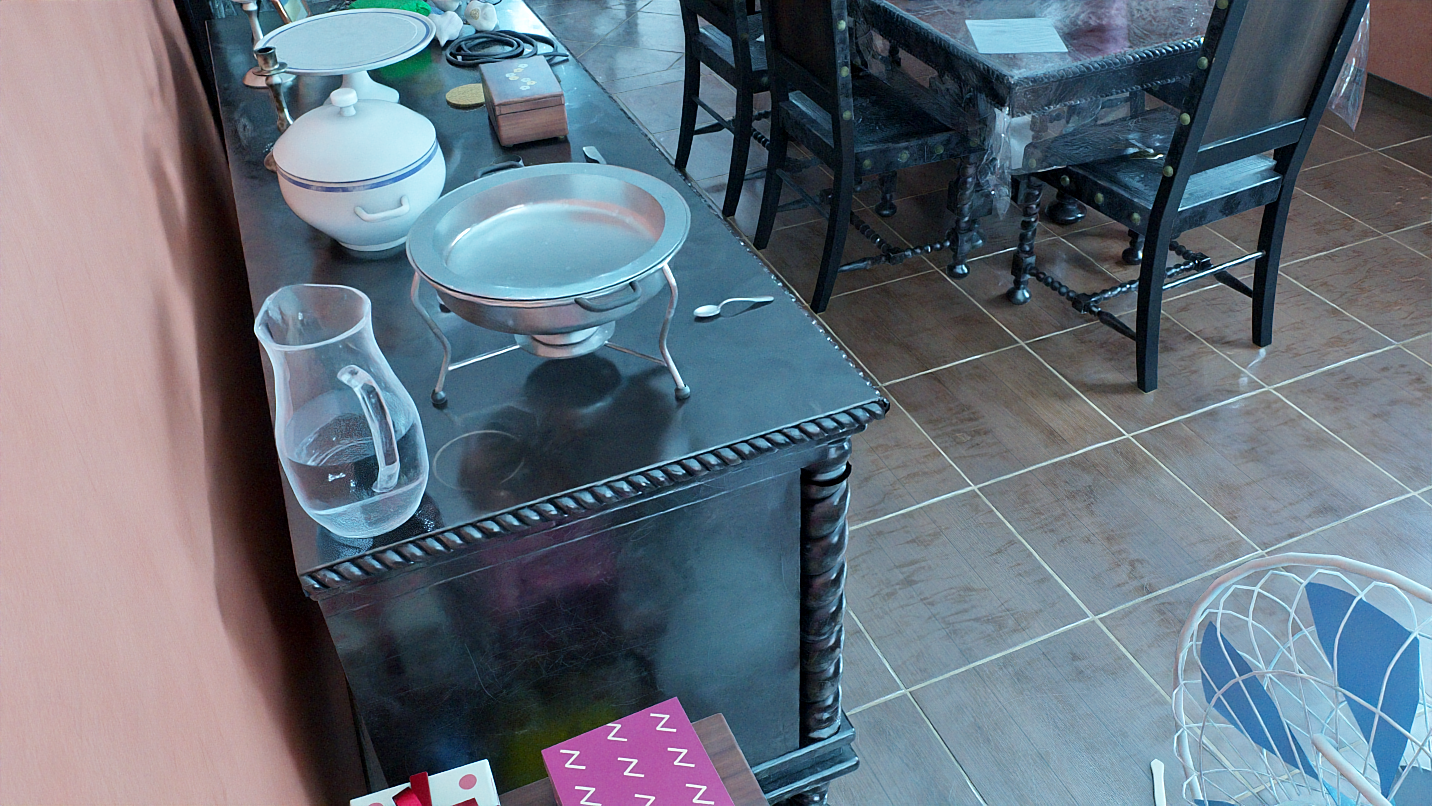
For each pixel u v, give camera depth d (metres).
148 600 0.792
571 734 1.358
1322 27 2.397
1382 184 3.563
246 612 1.194
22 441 0.617
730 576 1.311
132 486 0.843
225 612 1.073
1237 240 3.326
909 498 2.502
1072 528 2.406
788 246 3.406
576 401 1.247
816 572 1.378
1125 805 1.885
